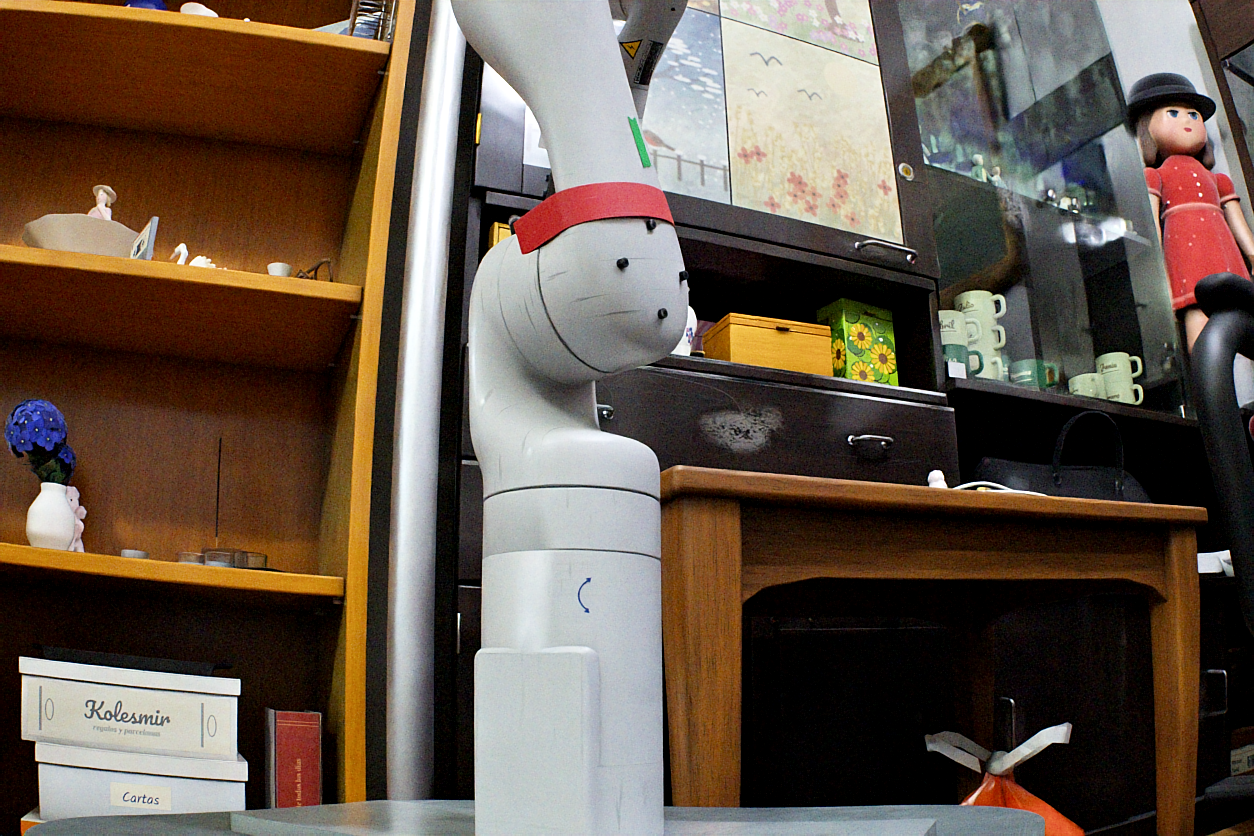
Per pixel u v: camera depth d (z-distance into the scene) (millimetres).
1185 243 2098
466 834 479
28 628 1305
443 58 1362
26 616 1308
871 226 1673
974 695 1348
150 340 1424
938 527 931
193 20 1305
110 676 1107
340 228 1673
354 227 1514
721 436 1443
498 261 547
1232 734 1822
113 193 1399
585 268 505
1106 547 1025
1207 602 1821
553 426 512
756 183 1594
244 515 1493
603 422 1374
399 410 1231
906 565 905
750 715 1358
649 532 510
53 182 1476
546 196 917
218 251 1574
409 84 1833
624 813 458
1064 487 1720
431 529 1201
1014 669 1538
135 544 1410
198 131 1583
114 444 1432
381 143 1359
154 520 1431
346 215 1653
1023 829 474
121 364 1464
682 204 1517
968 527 947
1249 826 1704
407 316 1261
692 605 792
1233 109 2142
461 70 1380
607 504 494
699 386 1449
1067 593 1231
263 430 1538
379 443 1647
